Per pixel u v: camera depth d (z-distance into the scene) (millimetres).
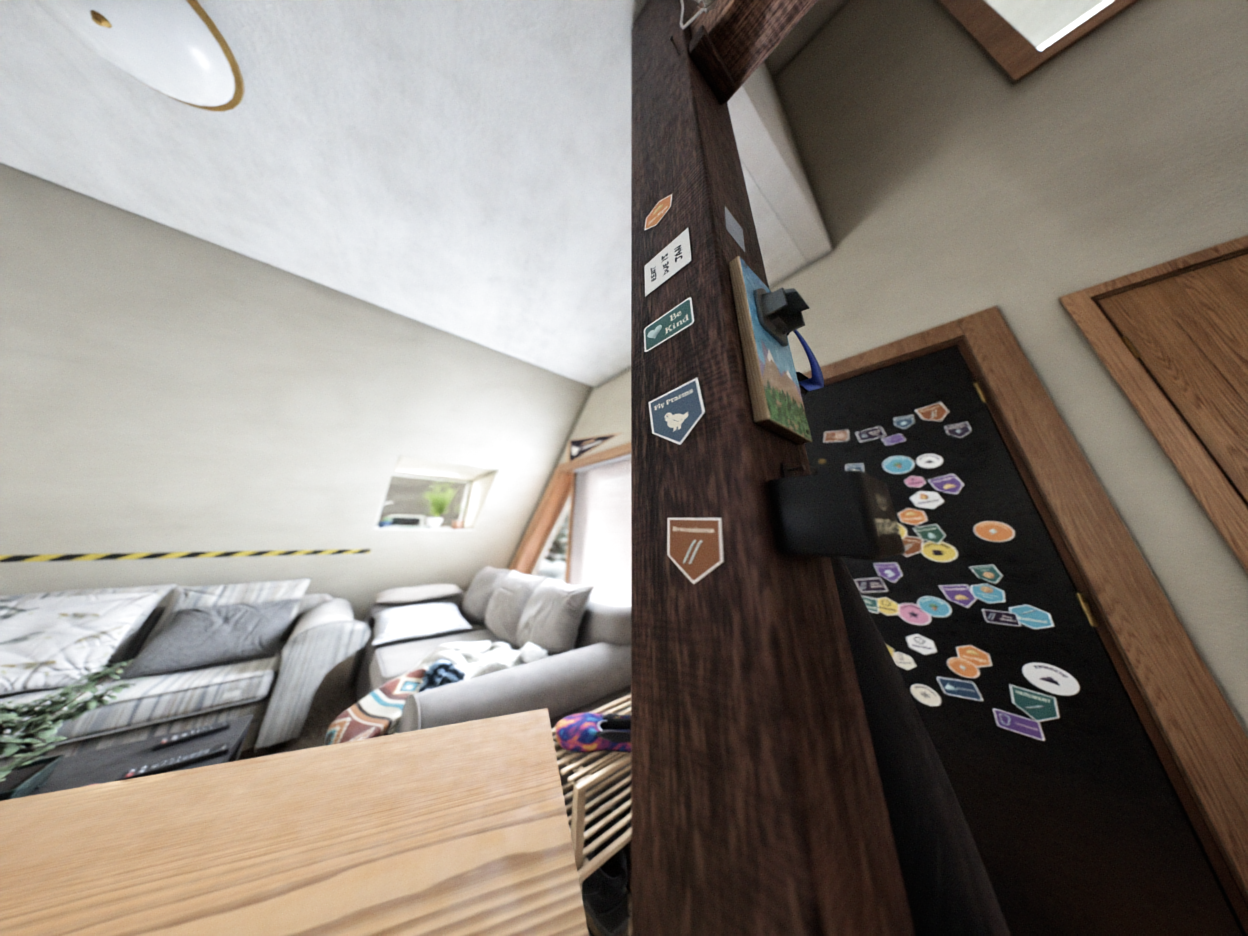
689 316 337
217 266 1422
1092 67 931
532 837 369
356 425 1946
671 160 455
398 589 2296
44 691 1237
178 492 1657
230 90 870
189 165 1076
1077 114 930
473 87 887
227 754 927
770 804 178
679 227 396
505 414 2417
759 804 182
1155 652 639
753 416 270
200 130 983
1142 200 803
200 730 1015
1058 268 881
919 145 1237
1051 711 718
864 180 1369
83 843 360
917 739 270
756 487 237
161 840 364
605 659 1259
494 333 1968
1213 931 549
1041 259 910
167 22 734
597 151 1034
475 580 2387
